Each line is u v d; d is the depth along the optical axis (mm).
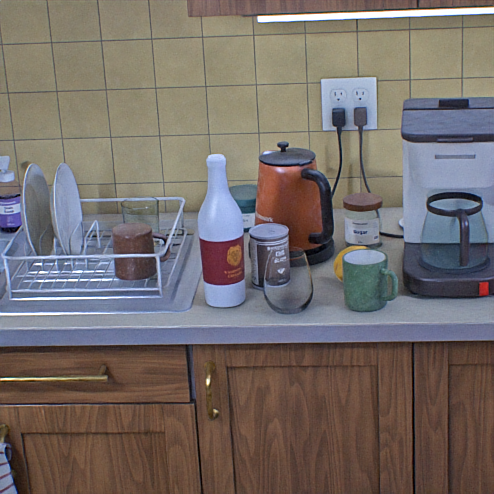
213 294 2375
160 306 2401
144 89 2799
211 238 2329
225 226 2319
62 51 2784
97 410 2441
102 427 2454
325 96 2764
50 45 2781
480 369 2349
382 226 2739
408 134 2271
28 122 2849
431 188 2316
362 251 2366
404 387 2367
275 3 2383
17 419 2464
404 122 2337
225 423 2427
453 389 2368
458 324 2271
